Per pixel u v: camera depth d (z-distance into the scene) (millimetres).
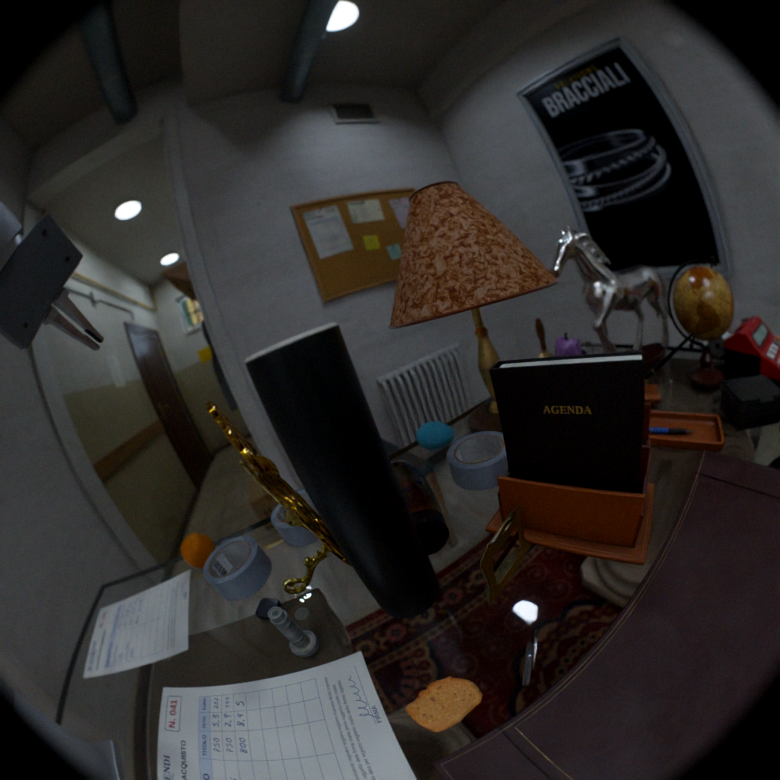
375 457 206
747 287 447
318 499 202
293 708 152
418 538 245
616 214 950
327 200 1368
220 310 1250
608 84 476
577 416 218
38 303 137
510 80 885
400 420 1683
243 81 882
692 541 148
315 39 631
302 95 1115
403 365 1706
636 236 914
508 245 381
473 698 134
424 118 1535
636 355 174
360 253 1500
